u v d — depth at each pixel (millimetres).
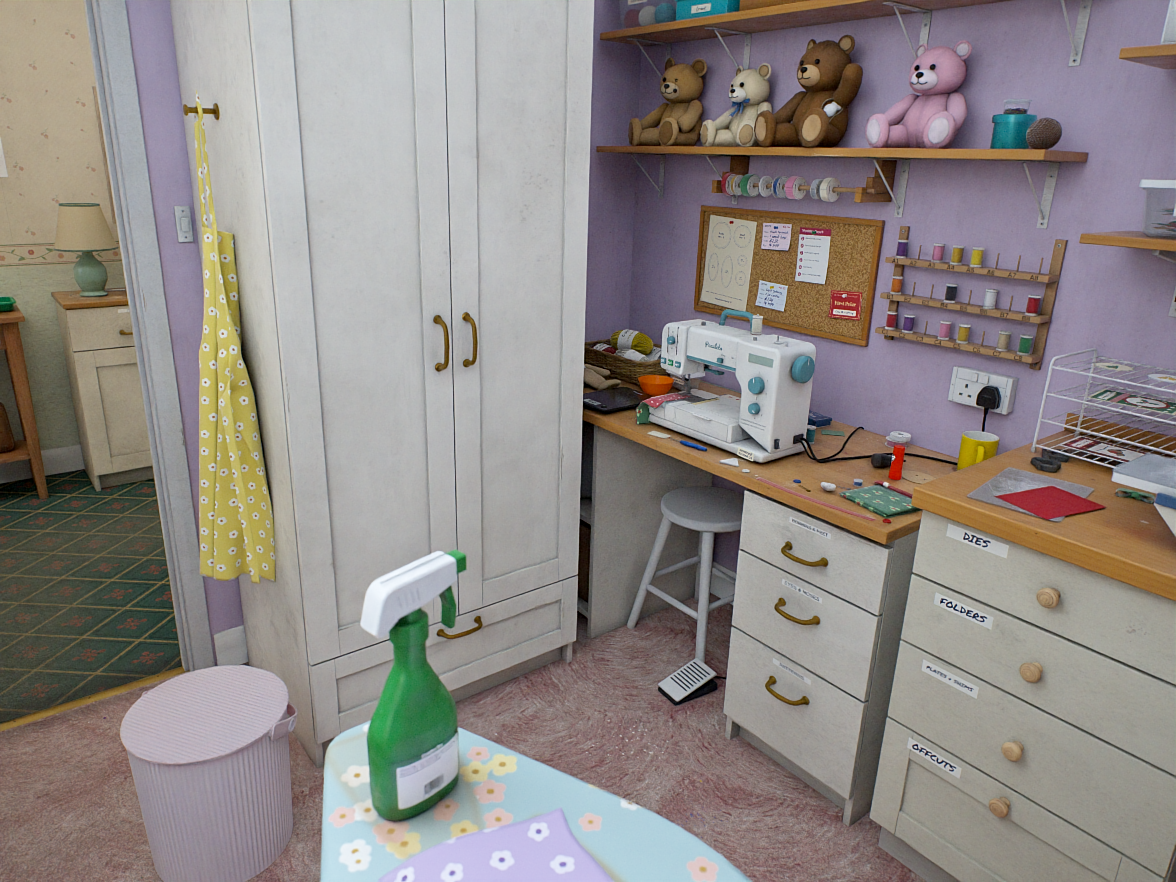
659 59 2649
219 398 1835
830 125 2051
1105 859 1373
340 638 1931
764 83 2247
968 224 1958
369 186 1692
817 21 2124
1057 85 1757
